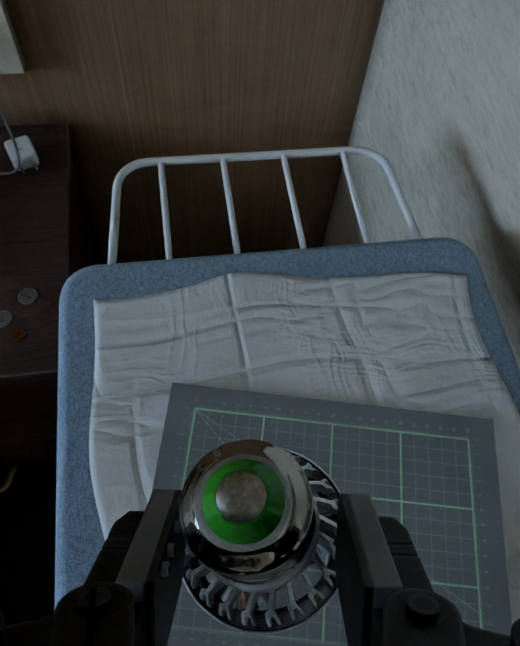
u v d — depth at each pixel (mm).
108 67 826
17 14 741
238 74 869
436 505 401
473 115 597
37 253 782
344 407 430
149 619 101
